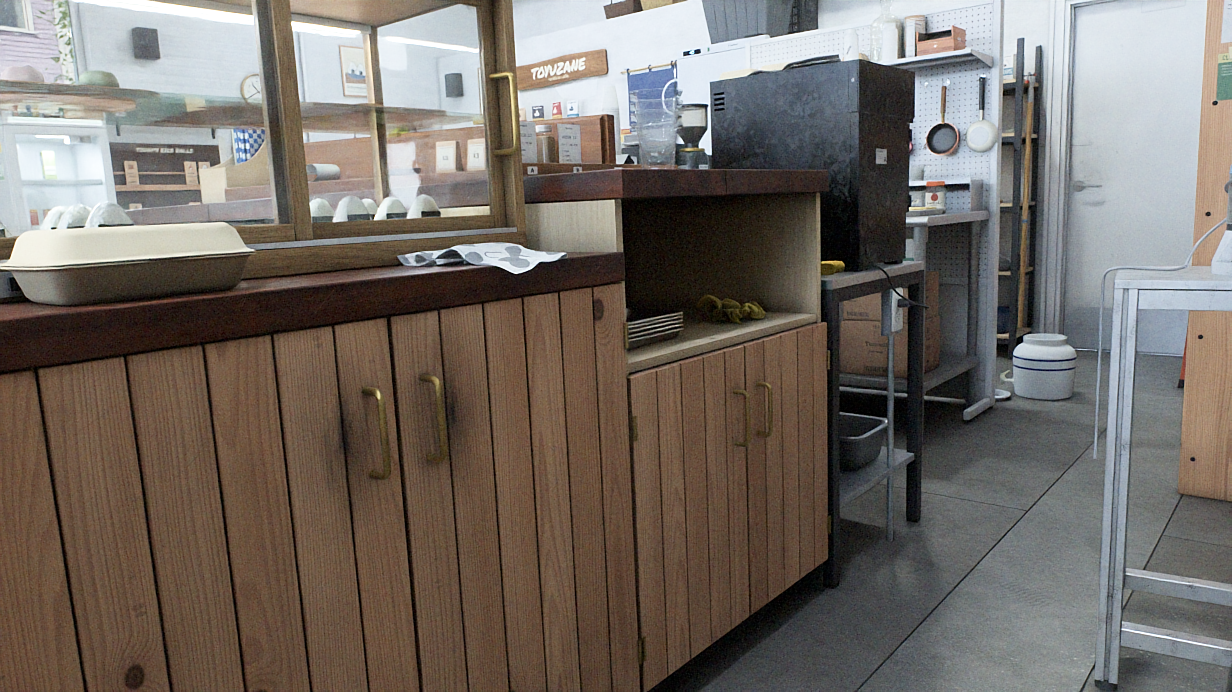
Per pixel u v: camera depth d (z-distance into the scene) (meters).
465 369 1.209
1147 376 4.460
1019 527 2.542
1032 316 5.310
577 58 7.378
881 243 2.335
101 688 0.871
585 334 1.398
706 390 1.680
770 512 1.909
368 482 1.099
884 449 2.637
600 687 1.490
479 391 1.232
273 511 1.002
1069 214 5.177
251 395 0.972
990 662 1.820
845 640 1.939
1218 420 2.656
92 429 0.848
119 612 0.879
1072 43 5.002
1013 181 4.921
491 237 1.484
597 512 1.452
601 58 7.208
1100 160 5.028
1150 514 2.594
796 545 2.015
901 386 3.447
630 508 1.520
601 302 1.423
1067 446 3.316
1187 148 4.745
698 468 1.677
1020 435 3.494
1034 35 5.095
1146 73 4.816
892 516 2.472
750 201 2.128
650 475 1.559
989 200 3.804
